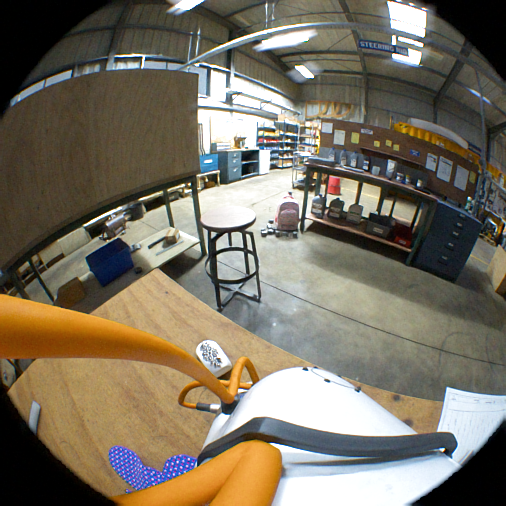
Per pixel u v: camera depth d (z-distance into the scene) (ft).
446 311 3.752
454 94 7.200
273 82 17.739
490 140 7.028
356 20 4.742
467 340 2.594
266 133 18.550
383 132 5.496
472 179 3.696
